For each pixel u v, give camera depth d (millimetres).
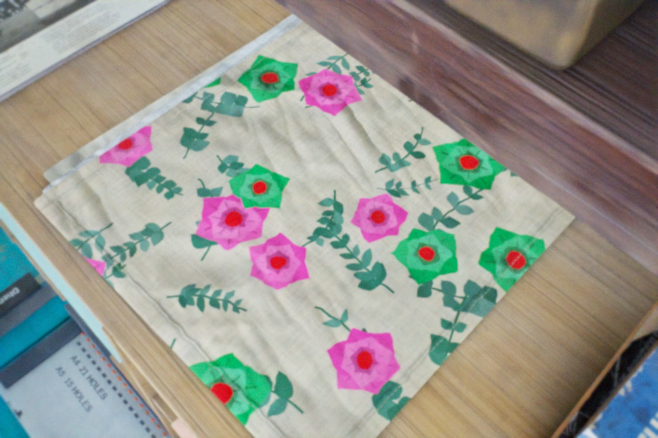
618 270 404
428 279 394
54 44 499
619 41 107
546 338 378
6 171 437
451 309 383
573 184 106
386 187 432
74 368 1012
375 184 433
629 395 265
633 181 97
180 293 386
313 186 431
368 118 466
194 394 356
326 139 454
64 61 494
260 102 472
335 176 436
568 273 402
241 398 353
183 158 442
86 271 397
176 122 460
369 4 117
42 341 1024
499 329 381
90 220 413
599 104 99
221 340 370
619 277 401
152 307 381
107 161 439
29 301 1099
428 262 401
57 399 984
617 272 403
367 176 437
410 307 383
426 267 399
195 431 345
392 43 119
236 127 458
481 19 105
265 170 438
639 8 111
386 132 459
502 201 427
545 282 399
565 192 108
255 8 534
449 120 120
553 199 112
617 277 401
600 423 258
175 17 526
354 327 376
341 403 351
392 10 114
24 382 997
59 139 453
